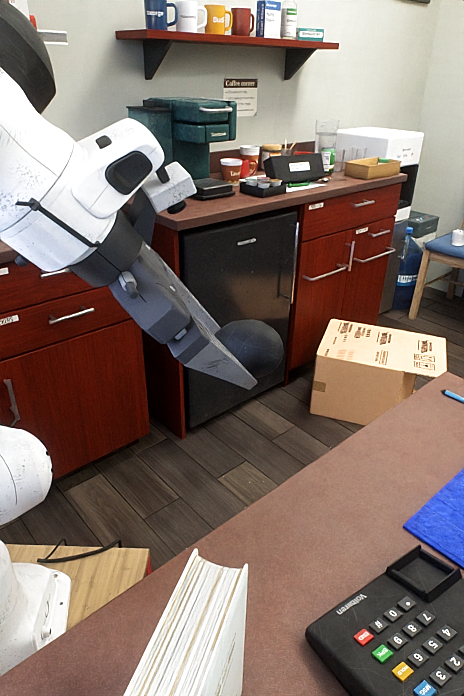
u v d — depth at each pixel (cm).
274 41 196.1
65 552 90.0
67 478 181.6
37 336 143.9
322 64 244.8
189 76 199.5
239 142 228.9
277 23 203.0
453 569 60.8
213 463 190.0
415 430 91.0
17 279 133.6
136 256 39.0
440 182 321.0
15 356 142.4
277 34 205.0
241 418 214.6
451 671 49.3
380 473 81.1
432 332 288.9
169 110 171.2
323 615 57.6
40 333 144.1
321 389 210.9
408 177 271.8
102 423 172.8
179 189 38.0
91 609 80.7
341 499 76.1
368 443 87.6
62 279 142.3
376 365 197.3
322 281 221.5
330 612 57.8
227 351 45.7
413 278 302.8
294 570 65.2
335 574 64.8
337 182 211.7
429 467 82.6
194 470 186.5
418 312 312.3
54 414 158.0
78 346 154.4
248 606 60.7
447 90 300.4
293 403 225.0
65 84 169.7
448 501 75.6
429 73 305.1
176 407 196.2
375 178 220.5
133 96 187.2
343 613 57.5
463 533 70.5
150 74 184.4
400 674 49.3
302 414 218.0
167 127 177.7
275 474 185.6
